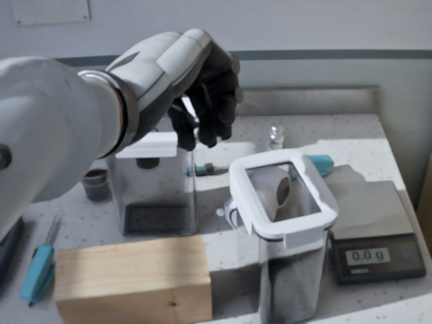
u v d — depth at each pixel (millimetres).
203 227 965
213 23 1101
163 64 469
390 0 1072
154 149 825
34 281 830
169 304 779
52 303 844
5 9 1068
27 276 836
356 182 990
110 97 401
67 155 350
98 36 1112
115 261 789
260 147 1130
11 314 827
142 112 443
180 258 792
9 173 304
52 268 888
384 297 840
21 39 1109
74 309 759
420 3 1075
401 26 1106
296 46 1133
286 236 675
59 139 339
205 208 1001
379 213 929
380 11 1087
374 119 1197
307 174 752
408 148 1289
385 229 901
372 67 1162
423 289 848
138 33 1110
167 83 459
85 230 964
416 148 1289
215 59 548
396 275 852
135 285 757
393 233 893
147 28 1104
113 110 404
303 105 1198
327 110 1206
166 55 482
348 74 1172
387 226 906
